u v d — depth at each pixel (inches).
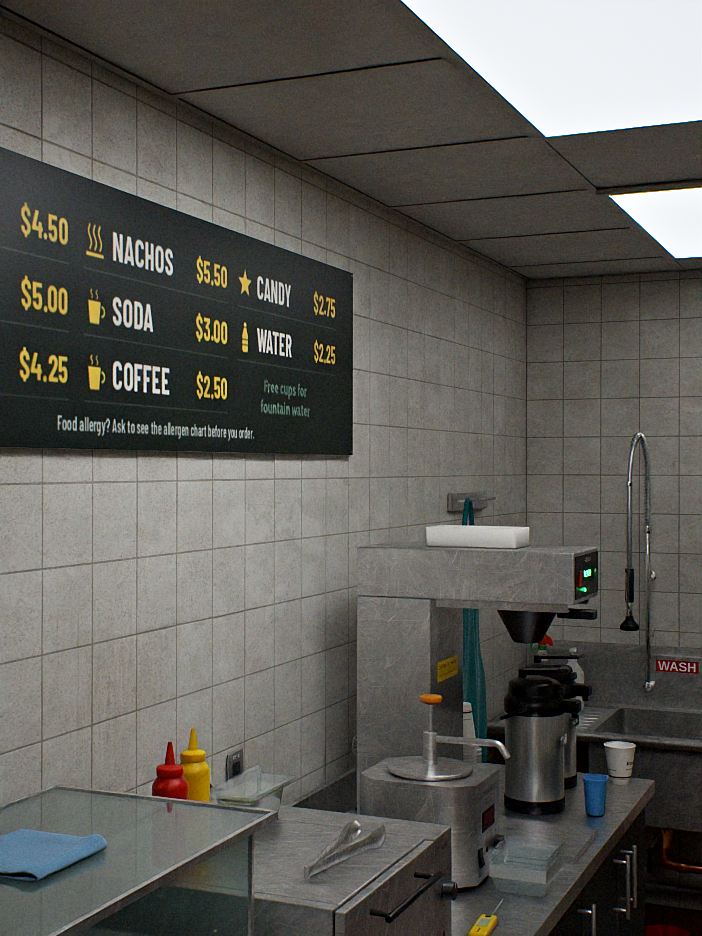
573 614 123.17
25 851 66.77
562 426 202.30
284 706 124.15
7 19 85.62
